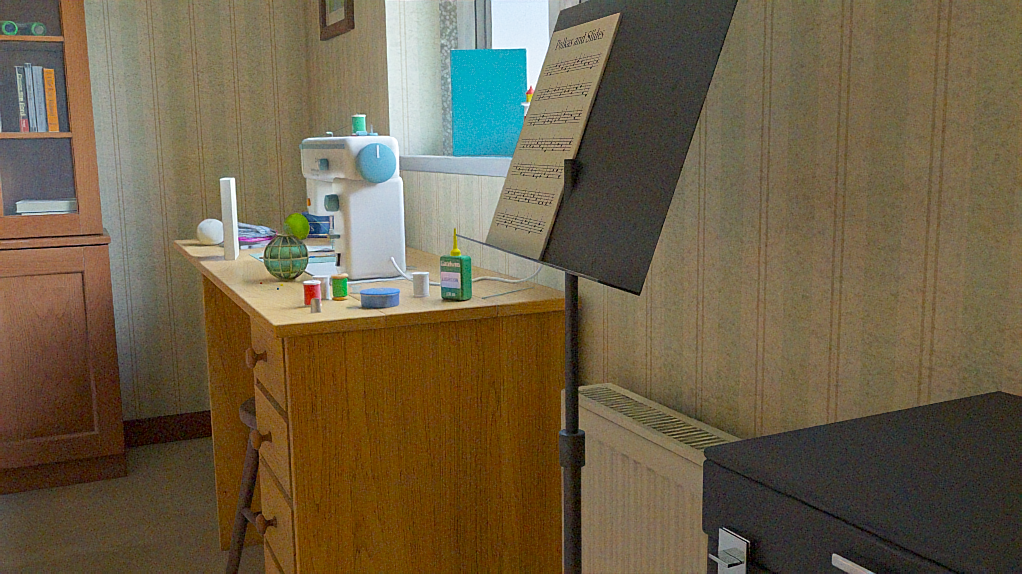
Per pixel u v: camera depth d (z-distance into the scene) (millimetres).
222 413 2413
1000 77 900
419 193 2413
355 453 1521
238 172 3359
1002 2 892
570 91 1172
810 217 1146
